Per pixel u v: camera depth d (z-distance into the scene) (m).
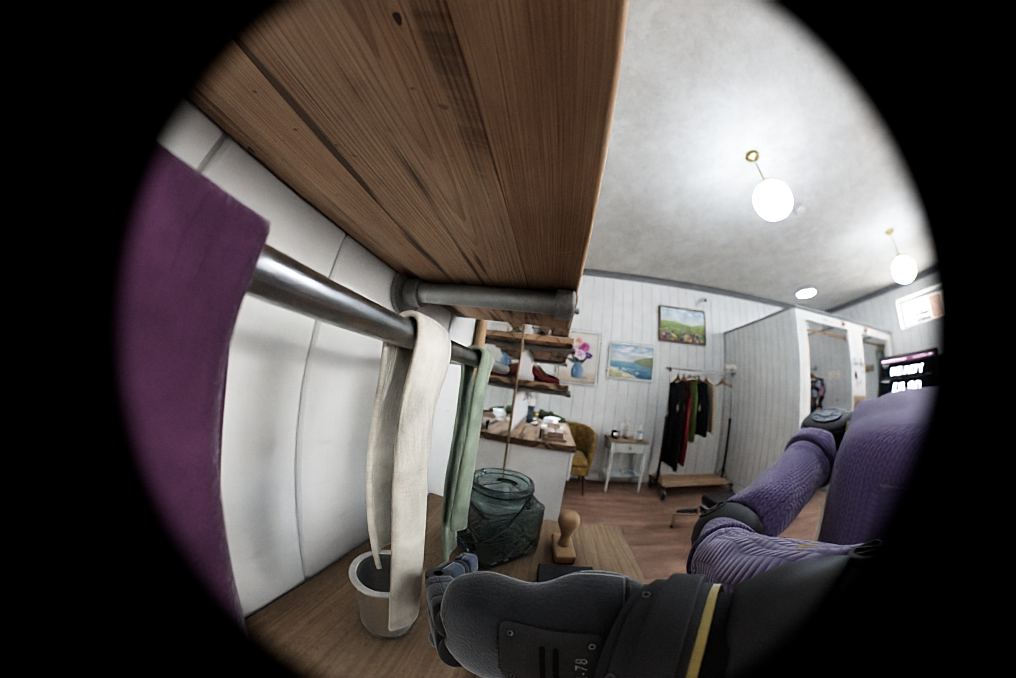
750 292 2.789
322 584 0.121
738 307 2.895
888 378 0.331
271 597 0.073
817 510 1.054
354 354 0.227
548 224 0.160
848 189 0.763
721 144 1.059
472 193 0.137
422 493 0.117
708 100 0.820
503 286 0.288
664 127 1.105
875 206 0.682
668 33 0.551
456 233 0.185
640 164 1.454
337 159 0.103
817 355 1.950
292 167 0.101
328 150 0.095
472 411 0.221
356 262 0.214
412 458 0.113
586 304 3.186
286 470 0.135
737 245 1.973
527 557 0.258
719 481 2.033
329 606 0.100
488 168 0.115
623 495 2.193
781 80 0.487
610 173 1.612
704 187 1.462
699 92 0.798
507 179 0.123
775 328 1.863
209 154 0.054
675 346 2.910
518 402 1.539
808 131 0.641
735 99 0.736
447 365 0.152
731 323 2.862
